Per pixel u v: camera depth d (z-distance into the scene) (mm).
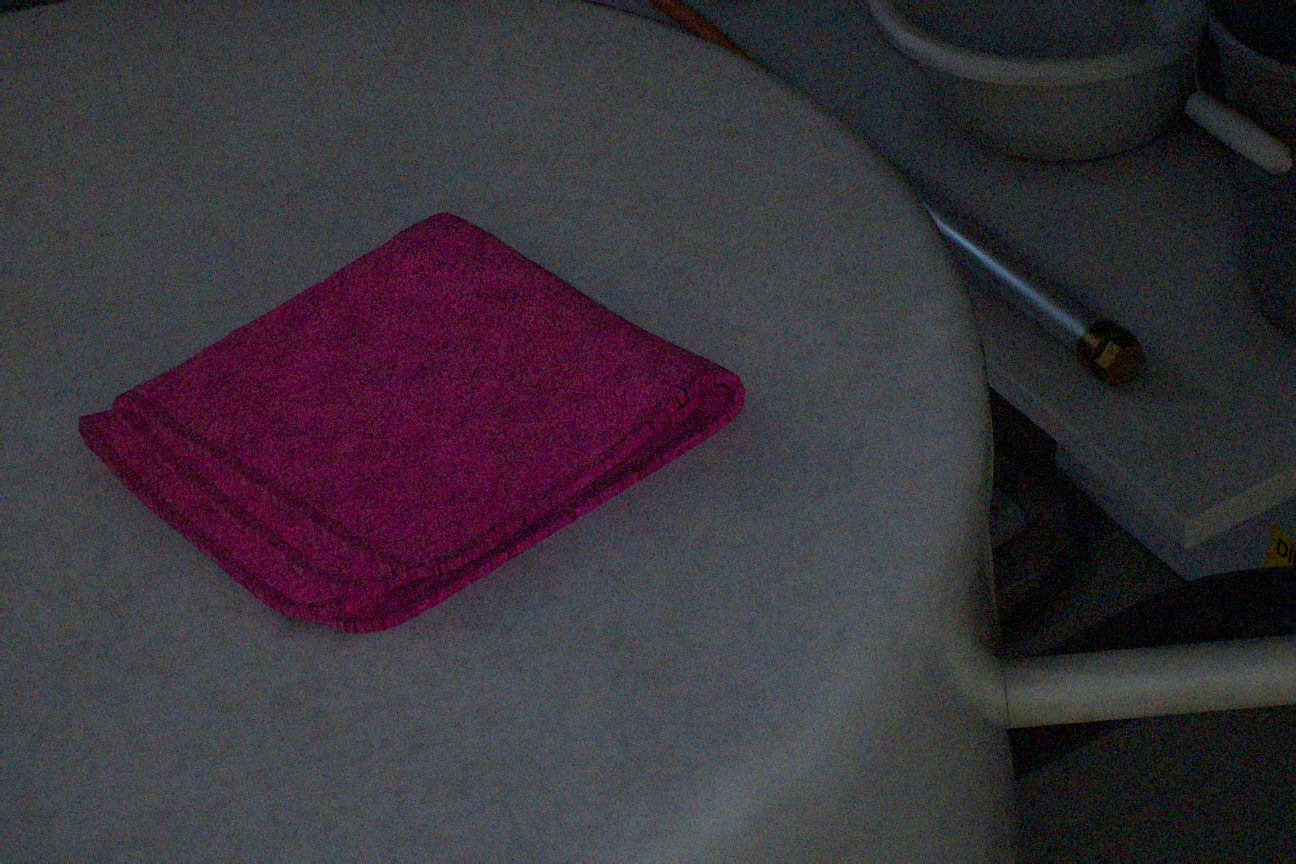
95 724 1092
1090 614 2799
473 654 1094
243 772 1066
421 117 1336
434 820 1040
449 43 1376
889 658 1088
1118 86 2330
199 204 1309
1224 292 2265
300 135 1337
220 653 1110
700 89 1329
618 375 1165
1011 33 2513
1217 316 2246
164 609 1130
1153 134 2397
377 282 1224
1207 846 2588
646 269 1240
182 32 1409
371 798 1050
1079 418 2185
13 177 1341
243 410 1179
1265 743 2662
